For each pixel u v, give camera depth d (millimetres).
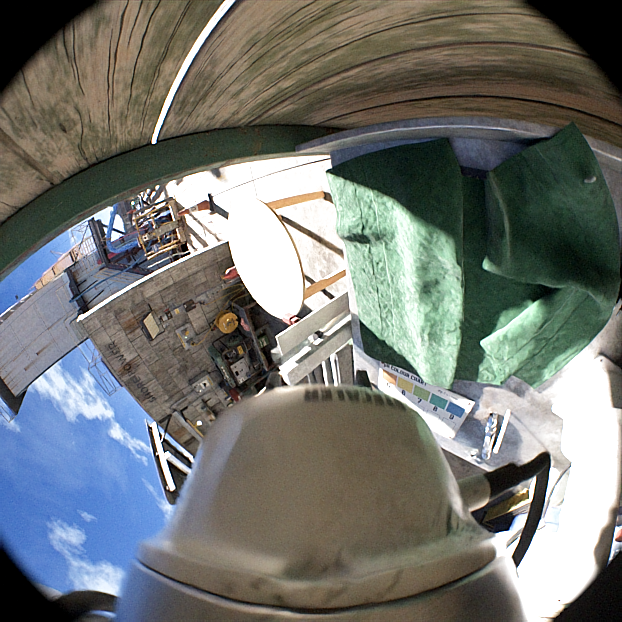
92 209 182
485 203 186
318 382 1451
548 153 80
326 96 209
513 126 87
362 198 314
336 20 55
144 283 2342
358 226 339
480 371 298
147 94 91
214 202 2746
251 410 55
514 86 80
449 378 339
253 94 169
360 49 94
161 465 2386
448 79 122
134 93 79
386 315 405
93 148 120
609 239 71
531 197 135
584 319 135
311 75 144
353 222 343
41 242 140
